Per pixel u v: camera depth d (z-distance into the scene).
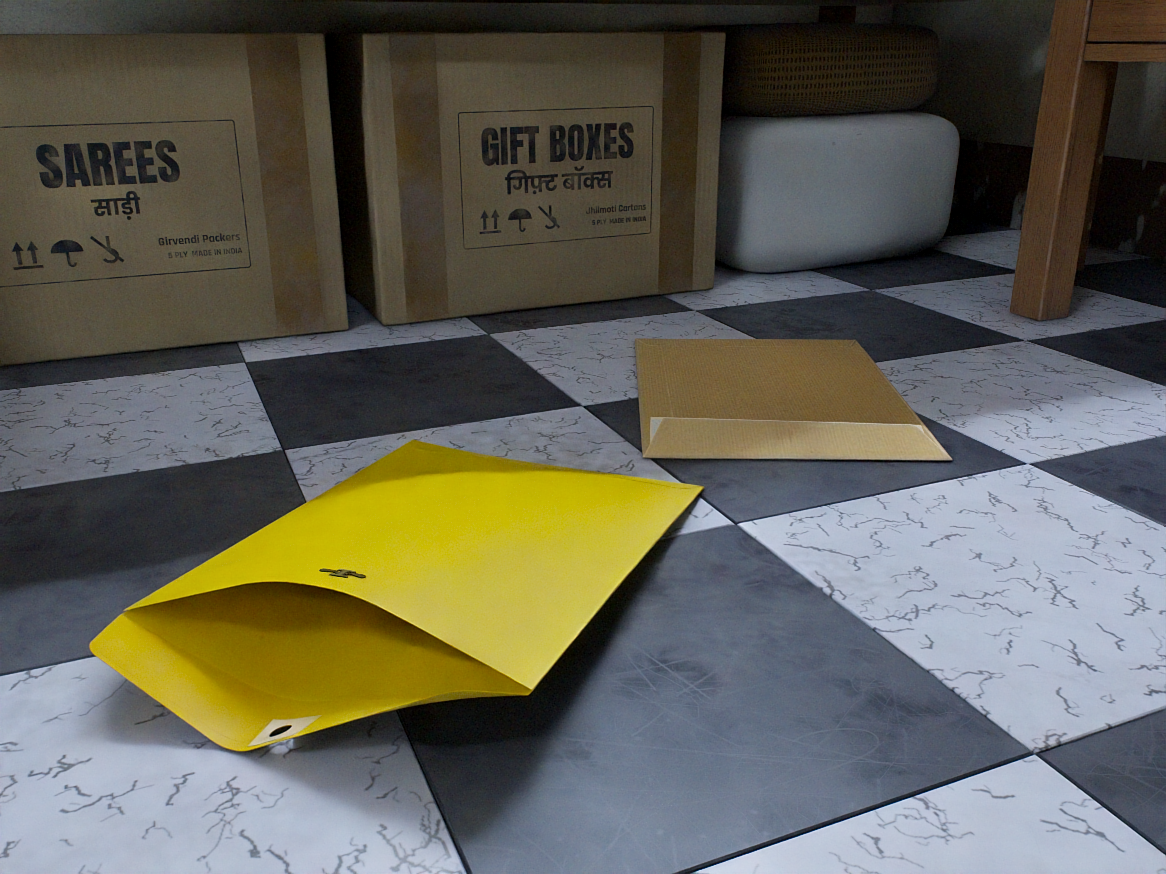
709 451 0.773
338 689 0.494
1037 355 1.018
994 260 1.448
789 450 0.773
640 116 1.170
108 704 0.490
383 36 1.028
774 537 0.650
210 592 0.550
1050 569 0.610
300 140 1.030
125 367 0.993
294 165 1.035
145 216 0.997
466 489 0.646
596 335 1.092
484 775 0.441
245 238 1.040
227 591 0.556
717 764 0.448
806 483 0.728
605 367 0.986
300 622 0.552
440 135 1.084
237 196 1.024
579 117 1.139
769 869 0.391
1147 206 1.460
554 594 0.520
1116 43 1.073
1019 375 0.958
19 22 1.357
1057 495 0.708
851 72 1.324
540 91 1.112
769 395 0.897
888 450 0.772
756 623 0.555
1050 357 1.011
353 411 0.873
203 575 0.529
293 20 1.486
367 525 0.563
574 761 0.450
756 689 0.499
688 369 0.969
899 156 1.364
